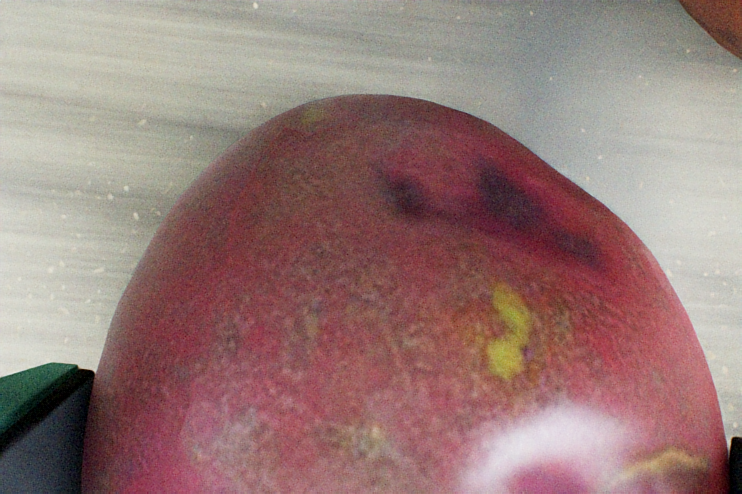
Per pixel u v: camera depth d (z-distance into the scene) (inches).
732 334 6.13
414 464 3.15
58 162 5.70
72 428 4.15
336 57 5.77
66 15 5.63
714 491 3.84
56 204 5.72
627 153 5.97
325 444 3.16
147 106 5.71
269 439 3.20
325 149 3.78
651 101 5.95
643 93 5.94
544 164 4.24
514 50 5.85
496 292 3.43
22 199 5.71
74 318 5.80
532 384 3.32
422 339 3.27
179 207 3.96
